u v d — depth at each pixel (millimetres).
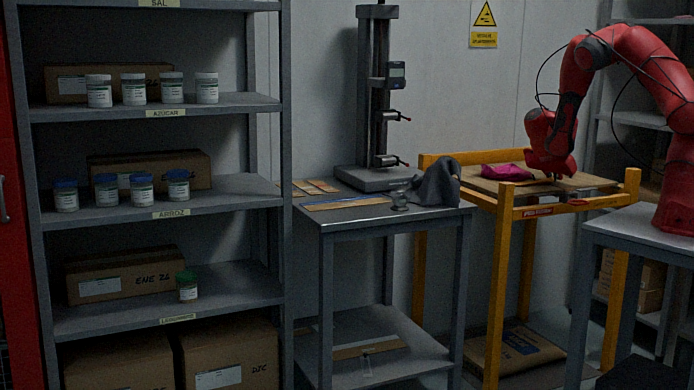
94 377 1936
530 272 3017
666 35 3119
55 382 1859
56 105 1833
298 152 2444
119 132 2150
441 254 2857
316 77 2401
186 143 2255
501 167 2491
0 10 1636
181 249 2340
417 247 2716
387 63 2205
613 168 3186
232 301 2071
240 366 2139
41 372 1805
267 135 2375
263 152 2384
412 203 2136
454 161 2099
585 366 2668
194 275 2042
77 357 1985
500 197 2172
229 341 2100
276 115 2371
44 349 1823
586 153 2967
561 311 3194
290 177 2018
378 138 2396
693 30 3022
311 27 2346
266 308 2548
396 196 2047
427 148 2689
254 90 2280
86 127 2102
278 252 2445
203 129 2268
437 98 2650
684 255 1659
